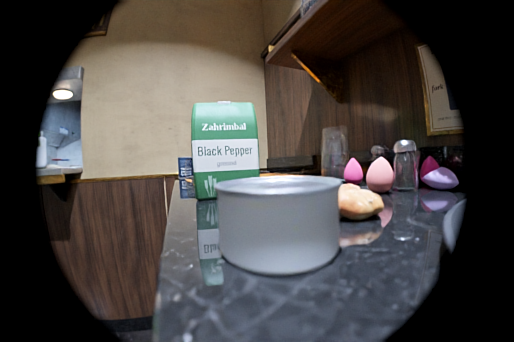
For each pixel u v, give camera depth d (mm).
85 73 827
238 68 1138
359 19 391
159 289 86
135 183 933
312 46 520
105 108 878
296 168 882
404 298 67
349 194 176
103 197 876
